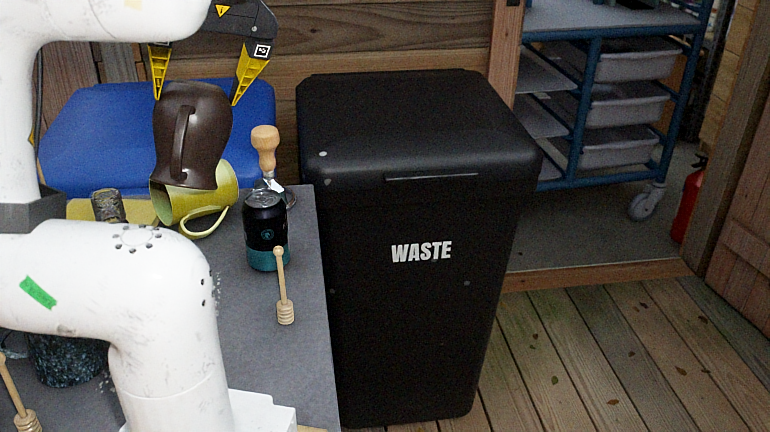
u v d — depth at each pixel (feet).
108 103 4.506
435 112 4.429
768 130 6.282
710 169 7.248
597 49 7.033
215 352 1.517
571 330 6.822
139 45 5.233
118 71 5.288
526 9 7.427
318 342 2.463
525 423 5.778
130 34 1.267
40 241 1.341
